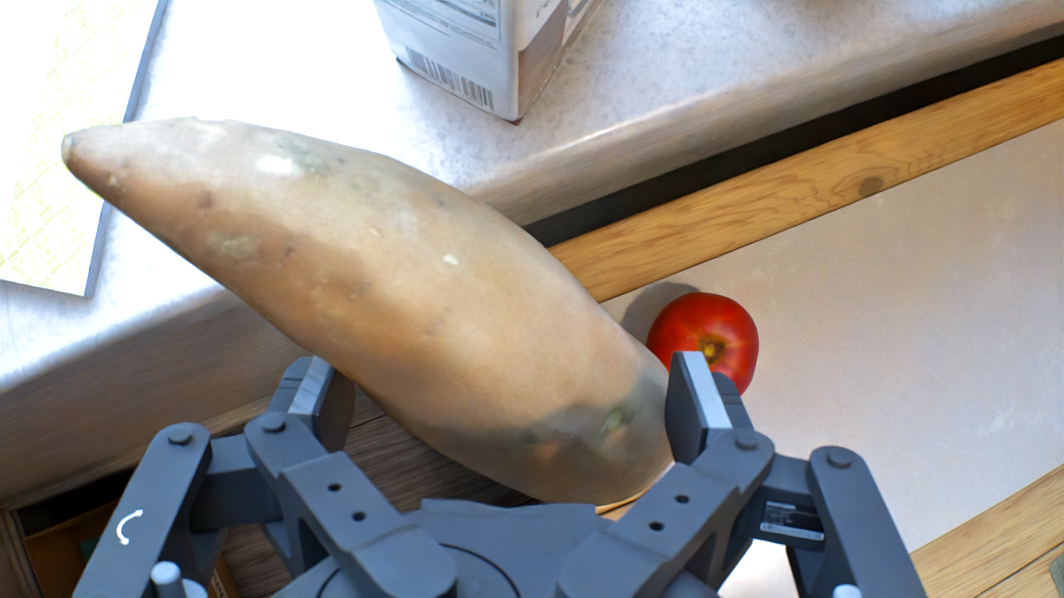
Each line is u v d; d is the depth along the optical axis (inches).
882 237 18.99
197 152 5.77
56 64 9.23
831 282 18.86
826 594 5.39
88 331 9.16
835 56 9.72
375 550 4.63
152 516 5.12
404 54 8.91
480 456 7.38
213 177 5.78
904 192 19.12
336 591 4.73
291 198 5.91
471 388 6.61
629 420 7.72
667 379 8.46
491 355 6.54
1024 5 9.99
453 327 6.39
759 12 9.72
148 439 39.38
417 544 4.70
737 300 18.77
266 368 30.35
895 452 18.47
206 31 9.56
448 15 6.99
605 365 7.36
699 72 9.61
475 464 7.57
